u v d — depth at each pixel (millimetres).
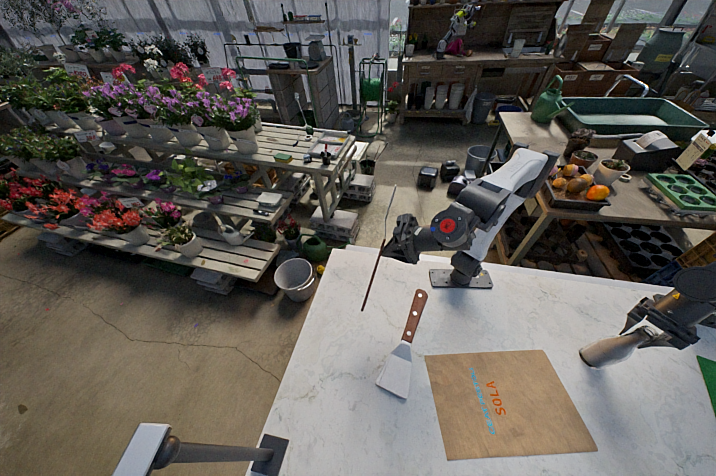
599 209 1189
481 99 3401
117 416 1343
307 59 3401
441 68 3178
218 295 1814
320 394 607
